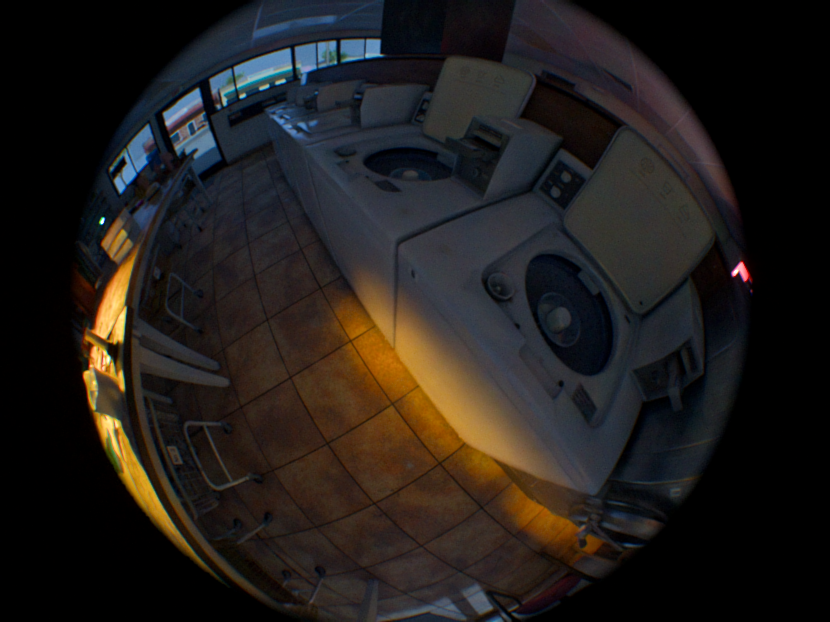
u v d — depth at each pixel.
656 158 0.162
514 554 0.506
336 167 0.514
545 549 0.469
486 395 0.389
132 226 0.332
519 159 0.400
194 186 2.139
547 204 0.528
